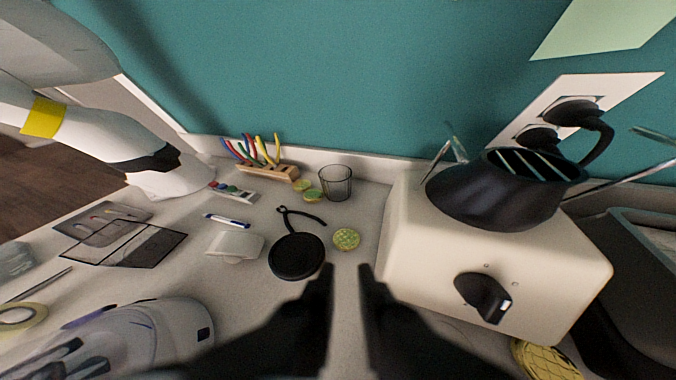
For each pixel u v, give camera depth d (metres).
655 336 0.121
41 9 0.185
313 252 0.165
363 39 0.180
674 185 0.206
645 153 0.188
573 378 0.139
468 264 0.129
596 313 0.151
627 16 0.119
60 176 2.091
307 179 0.409
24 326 0.192
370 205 0.327
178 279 0.238
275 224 0.305
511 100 0.185
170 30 0.242
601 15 0.122
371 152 0.327
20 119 0.204
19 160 2.591
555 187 0.096
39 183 1.987
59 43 0.197
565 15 0.127
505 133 0.213
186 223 0.322
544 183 0.095
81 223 0.336
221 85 0.301
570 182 0.094
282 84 0.260
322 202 0.342
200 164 0.418
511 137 0.215
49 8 0.191
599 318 0.148
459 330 0.177
